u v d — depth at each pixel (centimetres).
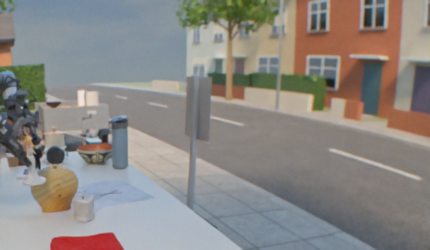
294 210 316.4
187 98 262.7
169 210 127.0
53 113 511.7
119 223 118.0
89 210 120.0
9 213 130.1
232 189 378.7
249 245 257.0
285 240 261.0
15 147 104.5
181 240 104.7
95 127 530.6
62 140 204.7
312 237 263.0
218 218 307.0
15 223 121.3
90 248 98.3
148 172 449.2
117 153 177.1
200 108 247.9
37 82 690.6
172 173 441.9
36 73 683.8
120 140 174.4
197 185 394.8
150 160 507.7
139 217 122.1
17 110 118.7
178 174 437.1
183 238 105.8
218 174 433.4
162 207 129.9
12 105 119.4
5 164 200.4
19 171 177.8
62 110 512.6
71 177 125.8
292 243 255.8
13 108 120.6
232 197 355.1
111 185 156.2
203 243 102.2
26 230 115.6
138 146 601.1
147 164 486.9
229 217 308.0
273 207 325.5
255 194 361.4
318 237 262.5
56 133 202.2
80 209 119.4
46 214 127.8
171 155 534.3
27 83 687.6
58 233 112.6
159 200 136.8
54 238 103.8
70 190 127.4
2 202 141.4
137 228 113.8
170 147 588.0
